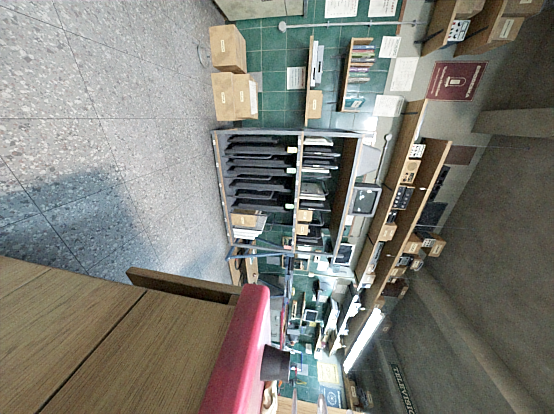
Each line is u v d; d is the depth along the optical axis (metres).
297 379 3.483
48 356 0.172
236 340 0.171
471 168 1.799
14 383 0.151
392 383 2.520
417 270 2.208
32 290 0.243
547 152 1.218
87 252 0.628
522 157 1.373
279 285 2.917
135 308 0.227
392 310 3.115
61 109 0.521
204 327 0.209
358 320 3.071
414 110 1.517
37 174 0.481
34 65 0.451
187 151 1.211
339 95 1.697
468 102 1.537
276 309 2.532
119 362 0.172
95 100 0.615
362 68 1.436
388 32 1.407
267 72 1.699
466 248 1.825
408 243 2.009
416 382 2.320
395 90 1.595
